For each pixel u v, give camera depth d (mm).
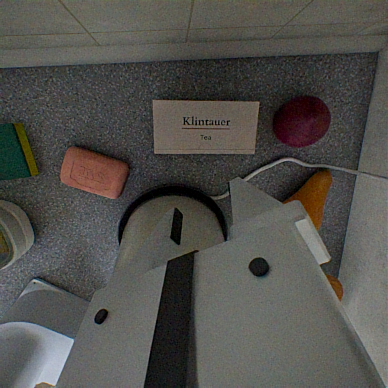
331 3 208
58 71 304
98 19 213
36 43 261
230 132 270
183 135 268
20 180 345
